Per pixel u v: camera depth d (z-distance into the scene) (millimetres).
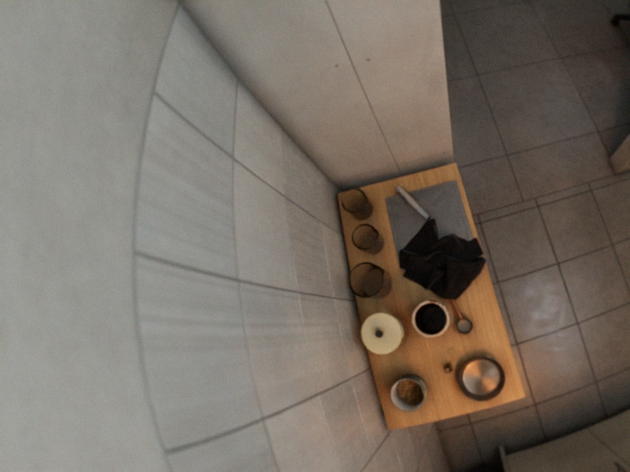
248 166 562
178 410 230
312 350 597
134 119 295
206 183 423
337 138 880
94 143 227
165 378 234
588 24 2472
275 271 562
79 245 185
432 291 967
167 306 281
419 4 575
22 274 107
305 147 872
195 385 273
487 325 928
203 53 465
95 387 144
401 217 1052
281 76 625
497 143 2084
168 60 369
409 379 799
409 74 739
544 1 2567
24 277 109
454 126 2131
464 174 2010
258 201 570
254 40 526
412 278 978
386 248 1016
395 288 970
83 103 213
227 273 417
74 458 76
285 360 488
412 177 1102
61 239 164
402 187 1090
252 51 545
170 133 359
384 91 767
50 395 89
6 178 106
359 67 674
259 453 317
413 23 611
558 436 1449
